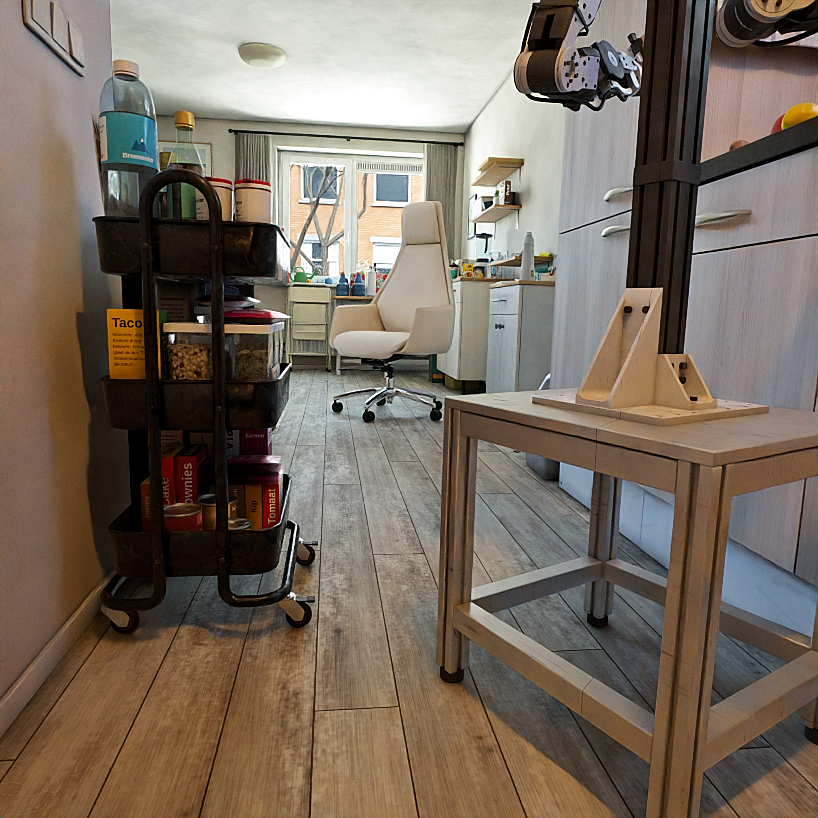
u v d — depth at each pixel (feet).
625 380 2.714
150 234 3.284
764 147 3.586
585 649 3.758
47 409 3.394
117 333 3.468
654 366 2.813
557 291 6.903
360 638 3.823
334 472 7.757
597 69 3.173
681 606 2.183
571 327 6.497
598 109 3.337
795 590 3.601
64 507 3.618
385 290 13.047
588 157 6.089
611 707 2.464
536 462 7.905
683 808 2.227
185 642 3.730
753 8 2.230
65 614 3.640
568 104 3.410
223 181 3.393
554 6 2.964
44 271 3.350
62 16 3.452
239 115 19.494
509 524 5.976
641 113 2.804
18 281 3.072
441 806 2.533
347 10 12.541
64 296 3.604
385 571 4.823
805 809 2.562
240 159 19.895
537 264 13.486
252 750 2.829
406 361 20.057
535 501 6.738
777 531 3.494
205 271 3.415
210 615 4.065
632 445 2.285
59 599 3.558
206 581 4.571
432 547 5.341
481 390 16.561
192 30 13.609
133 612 3.794
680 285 2.836
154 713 3.071
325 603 4.271
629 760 2.822
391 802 2.547
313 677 3.404
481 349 14.850
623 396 2.722
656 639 3.894
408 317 12.550
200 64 15.494
